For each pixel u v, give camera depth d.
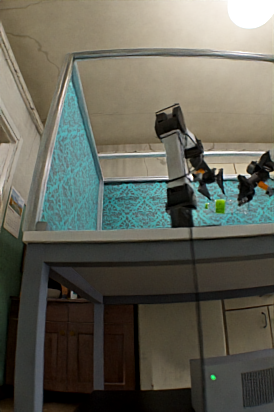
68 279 0.795
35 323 0.521
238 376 0.713
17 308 1.761
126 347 1.641
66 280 0.793
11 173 1.960
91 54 1.003
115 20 1.731
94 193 1.661
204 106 2.529
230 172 2.442
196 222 1.740
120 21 1.740
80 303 1.792
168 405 0.893
